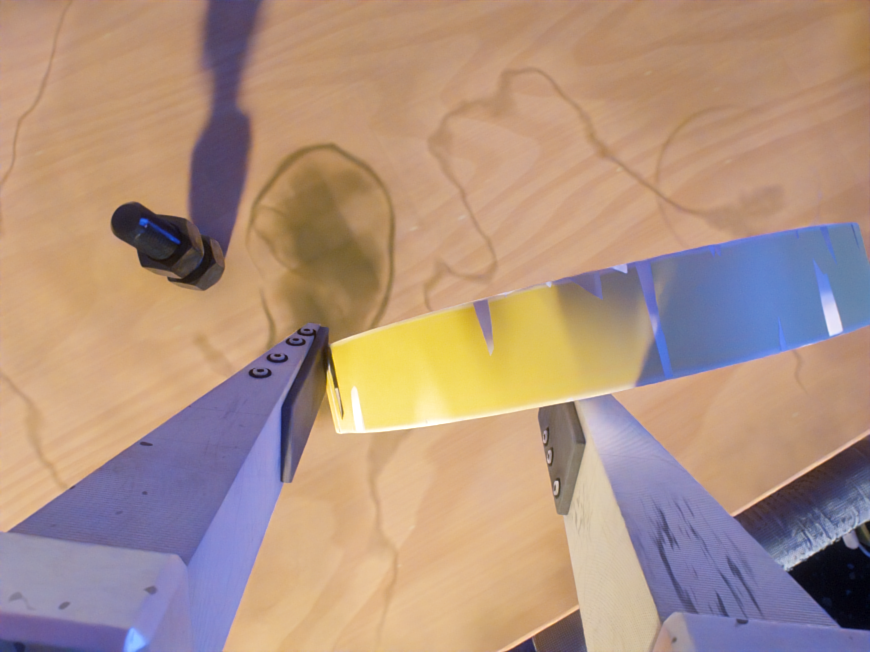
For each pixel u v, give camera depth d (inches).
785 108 13.18
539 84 13.01
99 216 12.36
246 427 3.70
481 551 11.95
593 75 13.08
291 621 11.68
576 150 12.89
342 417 5.08
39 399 11.93
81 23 12.77
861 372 12.62
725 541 3.19
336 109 12.78
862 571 45.69
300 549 11.83
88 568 2.40
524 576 11.93
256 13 12.94
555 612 11.88
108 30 12.78
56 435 11.87
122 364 12.07
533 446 12.21
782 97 13.20
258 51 12.85
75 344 12.07
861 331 12.72
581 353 3.74
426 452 12.11
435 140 12.79
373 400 4.54
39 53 12.67
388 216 12.58
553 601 11.90
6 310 12.09
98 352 12.07
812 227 4.01
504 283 12.53
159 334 12.16
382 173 12.68
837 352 12.65
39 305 12.12
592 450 3.99
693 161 12.97
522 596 11.89
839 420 12.50
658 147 12.97
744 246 3.78
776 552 13.59
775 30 13.37
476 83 12.96
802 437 12.43
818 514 13.81
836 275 4.06
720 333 3.70
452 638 11.76
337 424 5.29
